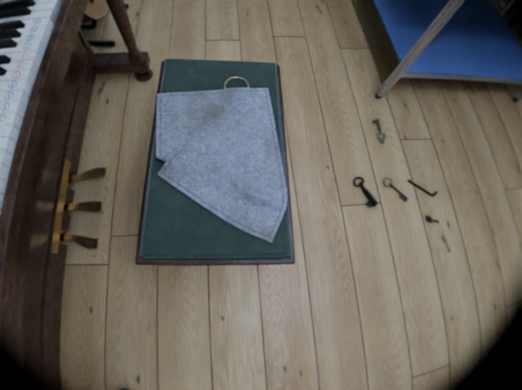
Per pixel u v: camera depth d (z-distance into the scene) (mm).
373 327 986
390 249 1112
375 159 1275
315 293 1026
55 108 538
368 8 1715
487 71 1278
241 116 720
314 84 1423
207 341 933
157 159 659
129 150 1199
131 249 1038
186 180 637
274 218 620
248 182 650
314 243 1102
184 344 922
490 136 1392
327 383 899
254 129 708
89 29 1465
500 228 1181
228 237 600
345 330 977
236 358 917
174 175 640
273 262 618
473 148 1349
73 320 916
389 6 1397
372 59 1530
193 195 627
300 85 1413
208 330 948
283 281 1036
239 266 1046
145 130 1244
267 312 987
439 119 1403
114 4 945
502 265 1108
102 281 982
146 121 1262
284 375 903
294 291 1024
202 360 906
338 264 1075
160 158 648
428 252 1117
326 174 1226
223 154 673
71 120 1046
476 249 1133
